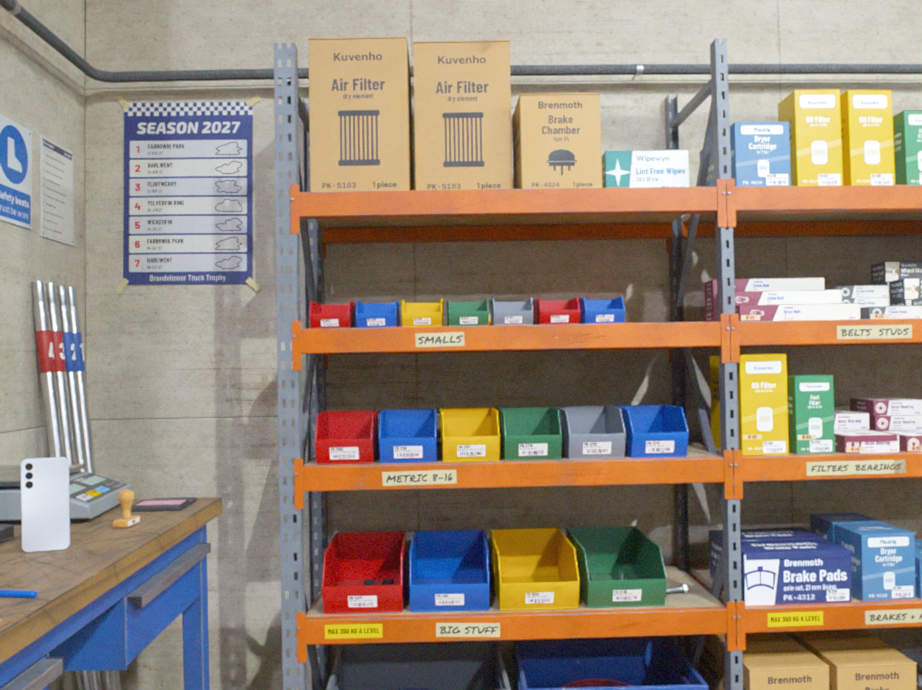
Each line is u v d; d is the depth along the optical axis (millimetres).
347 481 2126
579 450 2171
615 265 2654
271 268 2635
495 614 2136
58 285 2443
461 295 2644
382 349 2135
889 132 2206
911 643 2643
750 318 2182
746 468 2144
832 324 2157
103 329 2622
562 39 2670
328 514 2621
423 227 2600
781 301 2288
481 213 2149
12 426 2162
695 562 2637
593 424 2399
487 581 2174
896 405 2339
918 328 2160
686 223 2615
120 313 2624
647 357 2649
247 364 2628
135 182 2630
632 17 2675
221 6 2653
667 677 2561
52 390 2265
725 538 2163
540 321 2176
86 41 2644
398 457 2161
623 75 2670
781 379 2178
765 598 2161
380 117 2218
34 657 1131
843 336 2156
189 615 1934
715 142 2185
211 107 2639
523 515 2631
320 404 2626
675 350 2605
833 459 2149
